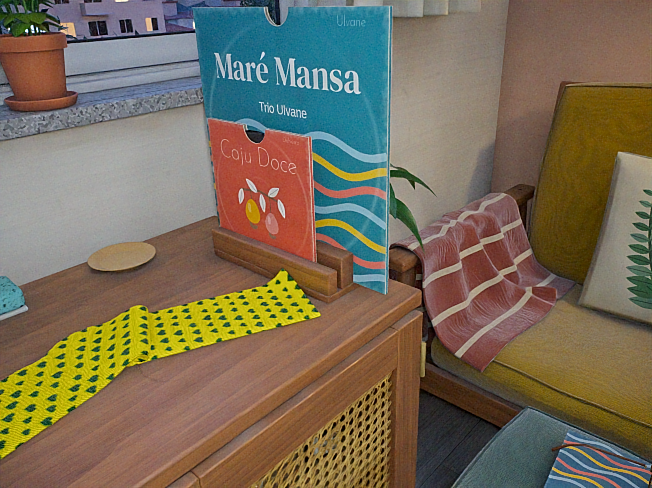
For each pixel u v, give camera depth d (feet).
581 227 4.414
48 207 2.479
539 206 4.652
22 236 2.429
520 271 4.557
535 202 4.685
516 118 5.378
